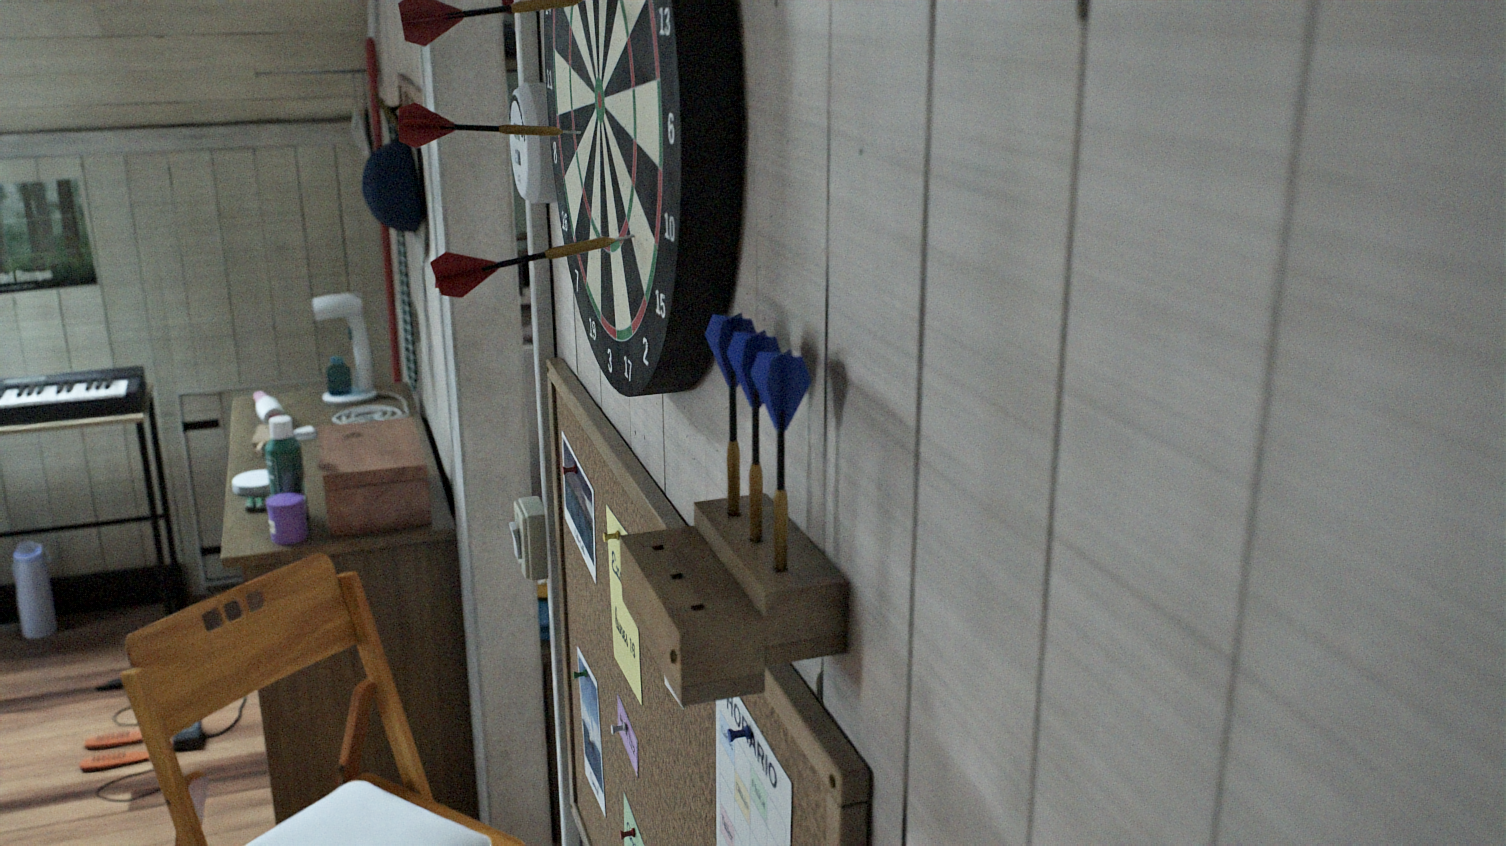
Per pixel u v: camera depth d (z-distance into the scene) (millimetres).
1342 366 350
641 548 782
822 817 747
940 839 630
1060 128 468
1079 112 457
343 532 2586
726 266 826
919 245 583
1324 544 364
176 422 4019
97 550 4058
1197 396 411
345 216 3995
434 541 2627
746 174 795
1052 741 517
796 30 694
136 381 3688
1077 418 476
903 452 622
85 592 4065
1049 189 479
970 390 553
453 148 2327
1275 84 364
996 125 510
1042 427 501
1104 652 475
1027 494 517
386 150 2740
